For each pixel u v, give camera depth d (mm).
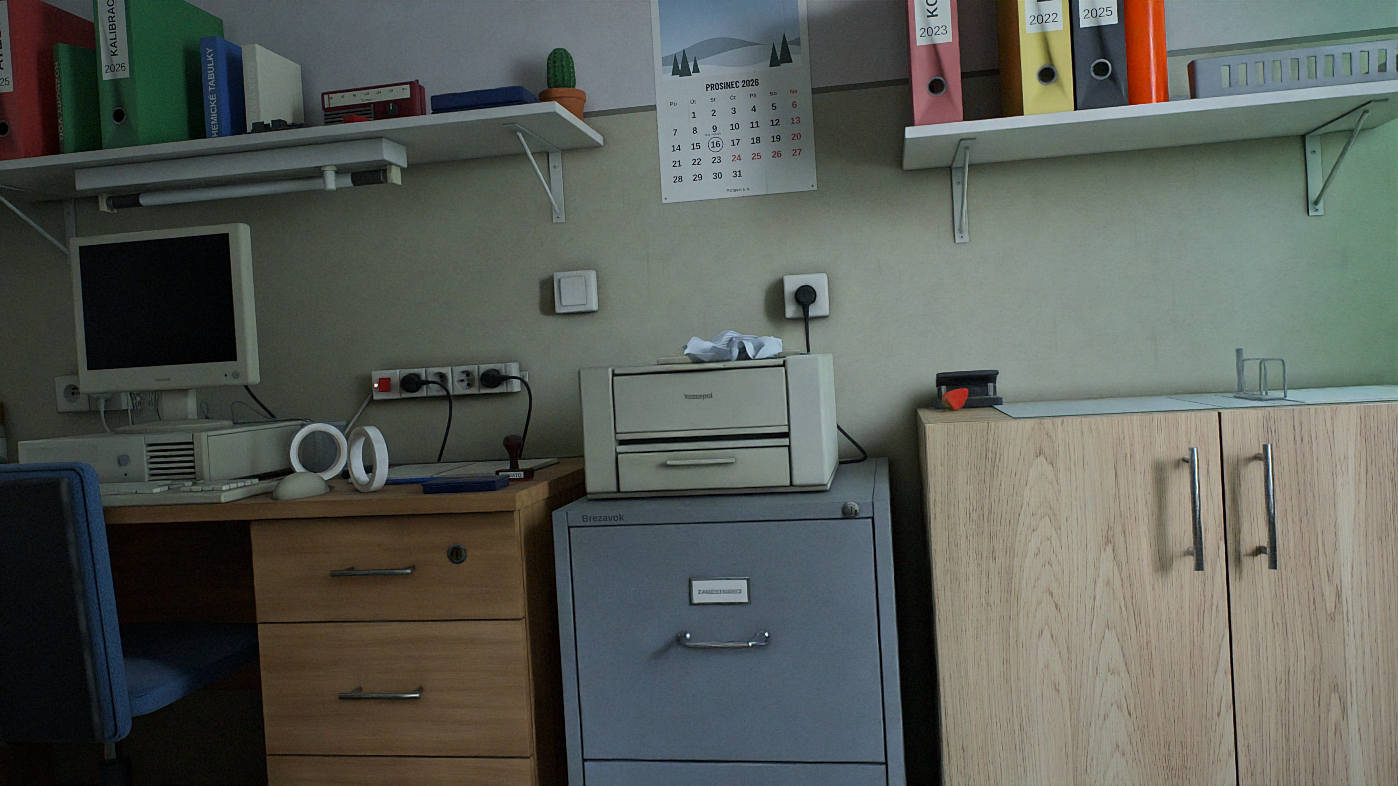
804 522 1413
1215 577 1453
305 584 1553
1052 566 1491
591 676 1474
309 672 1556
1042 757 1502
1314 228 1823
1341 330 1820
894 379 1960
